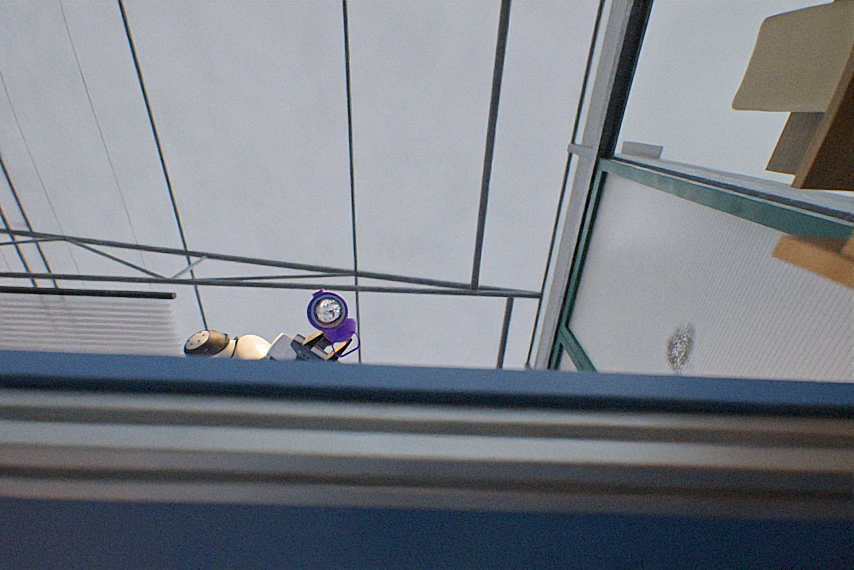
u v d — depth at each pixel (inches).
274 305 127.07
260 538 13.55
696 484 9.31
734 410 10.82
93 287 139.83
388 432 10.06
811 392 11.24
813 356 27.60
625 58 56.25
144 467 8.95
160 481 9.26
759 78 23.43
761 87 23.22
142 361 10.92
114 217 123.63
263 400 10.29
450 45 84.61
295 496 9.46
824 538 13.70
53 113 111.53
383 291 104.67
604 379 11.28
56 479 9.19
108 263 133.35
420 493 9.43
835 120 18.07
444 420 10.00
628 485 9.83
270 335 133.04
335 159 101.09
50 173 121.00
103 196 120.91
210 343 40.93
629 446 9.49
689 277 40.42
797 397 11.00
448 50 85.11
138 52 99.03
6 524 13.16
